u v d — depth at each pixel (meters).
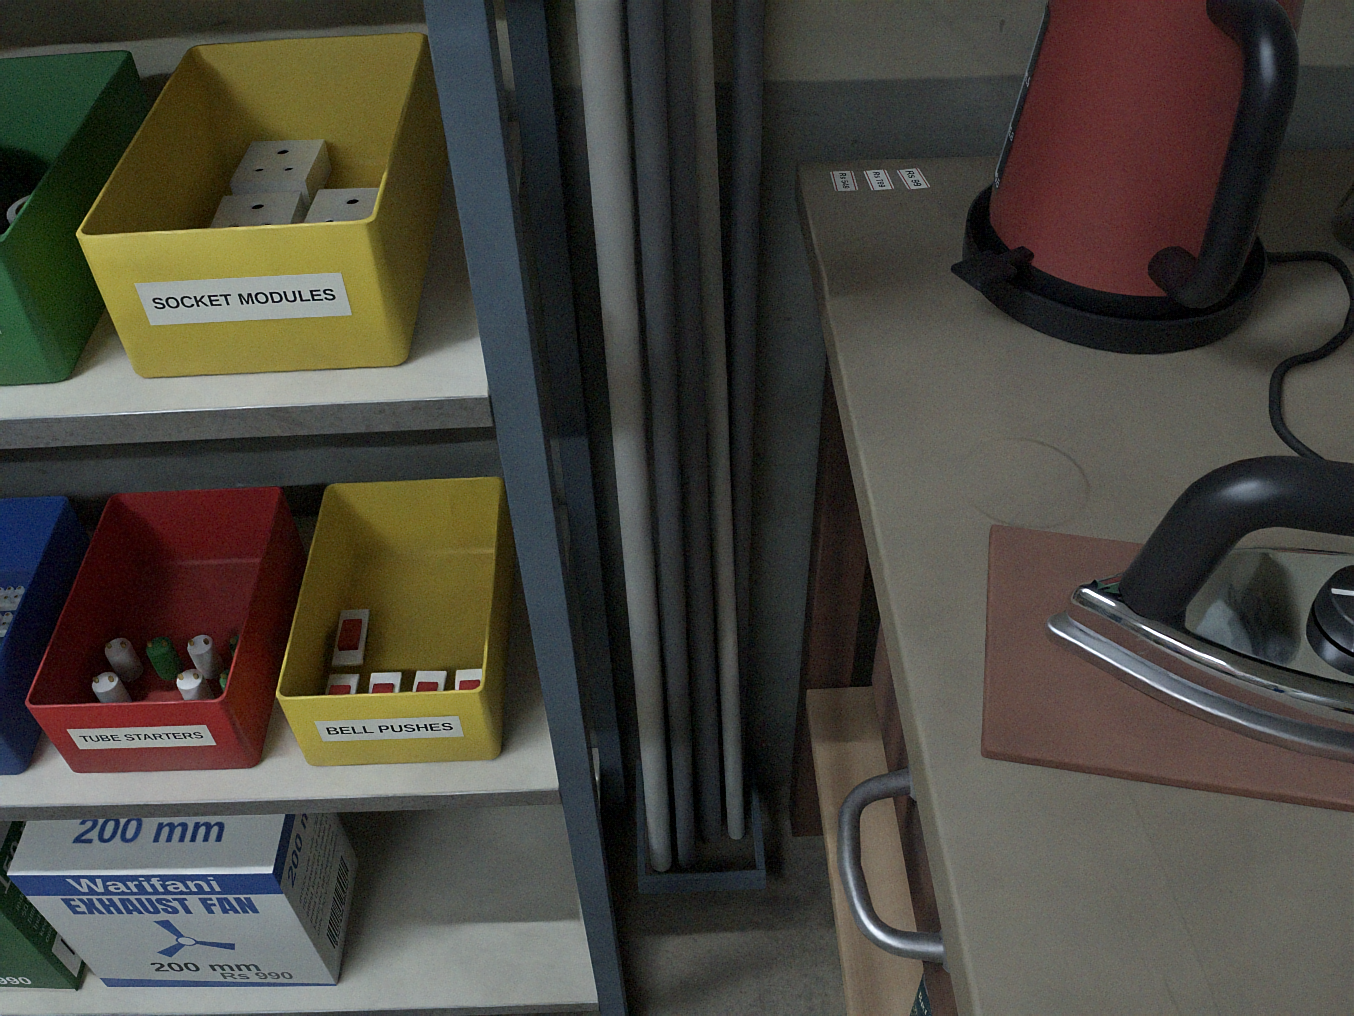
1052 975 0.421
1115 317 0.672
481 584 1.021
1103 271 0.652
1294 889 0.441
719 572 1.077
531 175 0.826
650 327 0.806
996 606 0.533
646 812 1.287
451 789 0.882
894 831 1.068
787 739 1.381
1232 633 0.473
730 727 1.240
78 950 1.117
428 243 0.698
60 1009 1.163
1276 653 0.466
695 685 1.162
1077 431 0.626
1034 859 0.454
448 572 1.031
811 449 1.057
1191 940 0.428
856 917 0.546
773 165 0.857
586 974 1.183
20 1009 1.162
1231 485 0.436
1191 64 0.574
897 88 0.818
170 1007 1.164
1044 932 0.433
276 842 1.030
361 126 0.761
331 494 0.991
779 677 1.295
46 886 1.024
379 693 0.835
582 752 0.848
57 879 1.015
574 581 1.171
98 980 1.184
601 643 1.198
